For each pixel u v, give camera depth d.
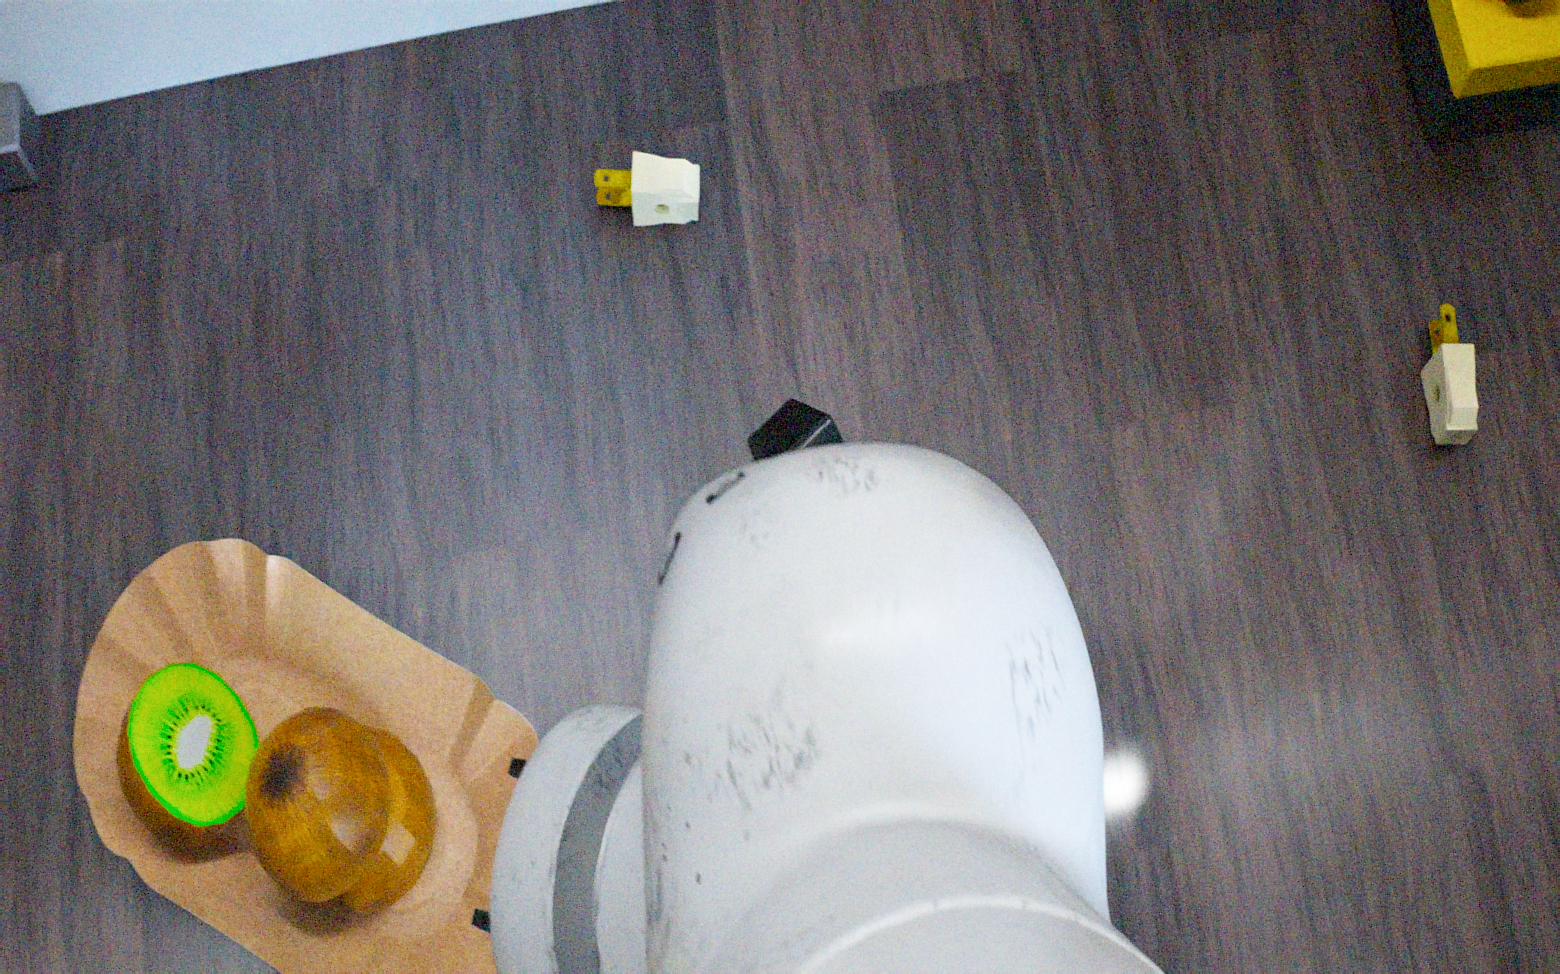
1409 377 0.715
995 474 0.699
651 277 0.721
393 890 0.633
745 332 0.714
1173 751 0.668
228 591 0.665
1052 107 0.747
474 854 0.651
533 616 0.679
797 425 0.640
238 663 0.670
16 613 0.674
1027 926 0.185
